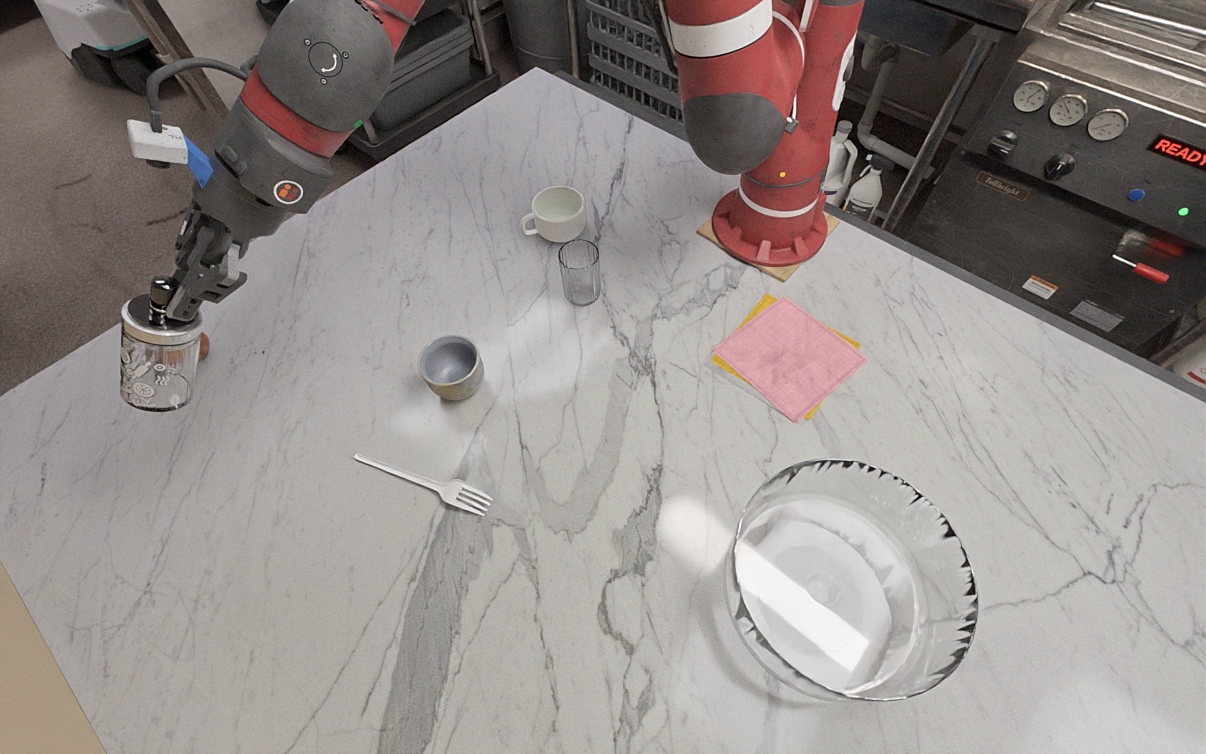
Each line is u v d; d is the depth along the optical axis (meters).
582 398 0.877
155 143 0.464
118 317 1.962
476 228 1.076
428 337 0.944
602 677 0.676
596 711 0.657
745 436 0.837
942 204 1.590
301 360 0.925
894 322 0.940
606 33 1.979
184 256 0.567
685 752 0.635
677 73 0.646
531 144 1.205
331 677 0.682
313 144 0.507
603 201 1.108
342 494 0.803
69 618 0.724
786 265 0.994
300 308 0.983
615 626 0.705
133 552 0.766
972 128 1.412
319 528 0.778
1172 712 0.645
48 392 0.904
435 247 1.052
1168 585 0.716
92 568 0.756
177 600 0.732
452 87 2.247
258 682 0.681
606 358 0.915
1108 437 0.823
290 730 0.654
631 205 1.100
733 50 0.581
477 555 0.754
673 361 0.909
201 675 0.686
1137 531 0.752
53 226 2.208
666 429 0.846
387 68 0.503
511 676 0.678
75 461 0.839
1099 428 0.831
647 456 0.823
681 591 0.725
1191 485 0.783
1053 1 1.260
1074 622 0.696
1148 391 0.862
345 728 0.654
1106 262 1.408
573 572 0.740
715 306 0.965
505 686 0.673
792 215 0.945
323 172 0.508
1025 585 0.719
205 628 0.714
